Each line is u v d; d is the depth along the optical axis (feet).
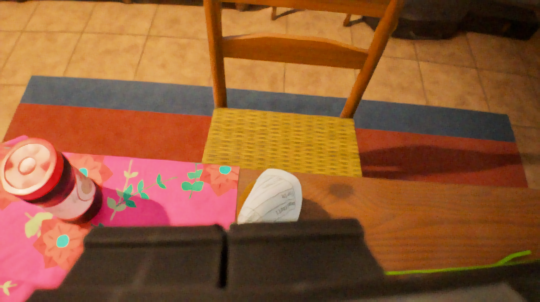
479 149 4.619
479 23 5.566
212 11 2.010
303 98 4.758
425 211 1.507
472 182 4.371
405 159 4.445
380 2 1.938
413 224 1.475
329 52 2.293
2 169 1.000
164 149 4.228
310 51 2.292
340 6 1.978
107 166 1.473
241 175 1.515
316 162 2.640
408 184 1.562
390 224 1.467
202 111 4.526
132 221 1.379
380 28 2.089
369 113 4.733
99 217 1.373
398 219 1.480
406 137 4.603
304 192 1.502
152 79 4.718
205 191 1.465
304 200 1.485
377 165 4.370
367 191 1.529
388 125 4.668
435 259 1.411
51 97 4.440
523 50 5.712
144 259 0.173
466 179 4.384
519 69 5.469
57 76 4.604
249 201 0.555
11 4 5.242
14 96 4.420
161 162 1.509
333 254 0.180
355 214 1.475
